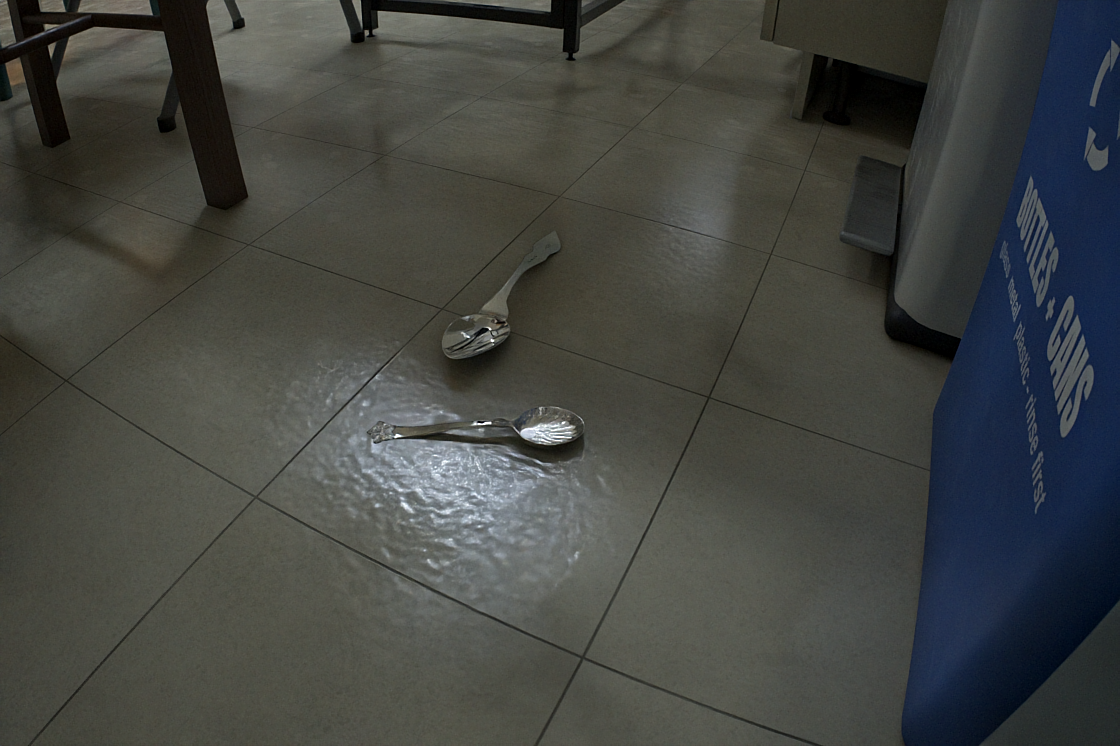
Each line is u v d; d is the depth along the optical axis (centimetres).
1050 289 29.4
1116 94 23.5
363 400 51.2
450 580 40.0
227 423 48.6
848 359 57.0
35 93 82.6
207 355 54.2
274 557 40.3
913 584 40.1
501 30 129.8
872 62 89.8
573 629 37.9
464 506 44.3
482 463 47.1
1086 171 26.5
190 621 36.2
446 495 44.9
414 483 45.5
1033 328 30.9
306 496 44.1
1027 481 26.5
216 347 55.0
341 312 59.2
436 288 62.4
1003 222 41.5
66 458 44.6
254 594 38.2
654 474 47.0
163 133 90.1
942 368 56.6
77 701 31.2
